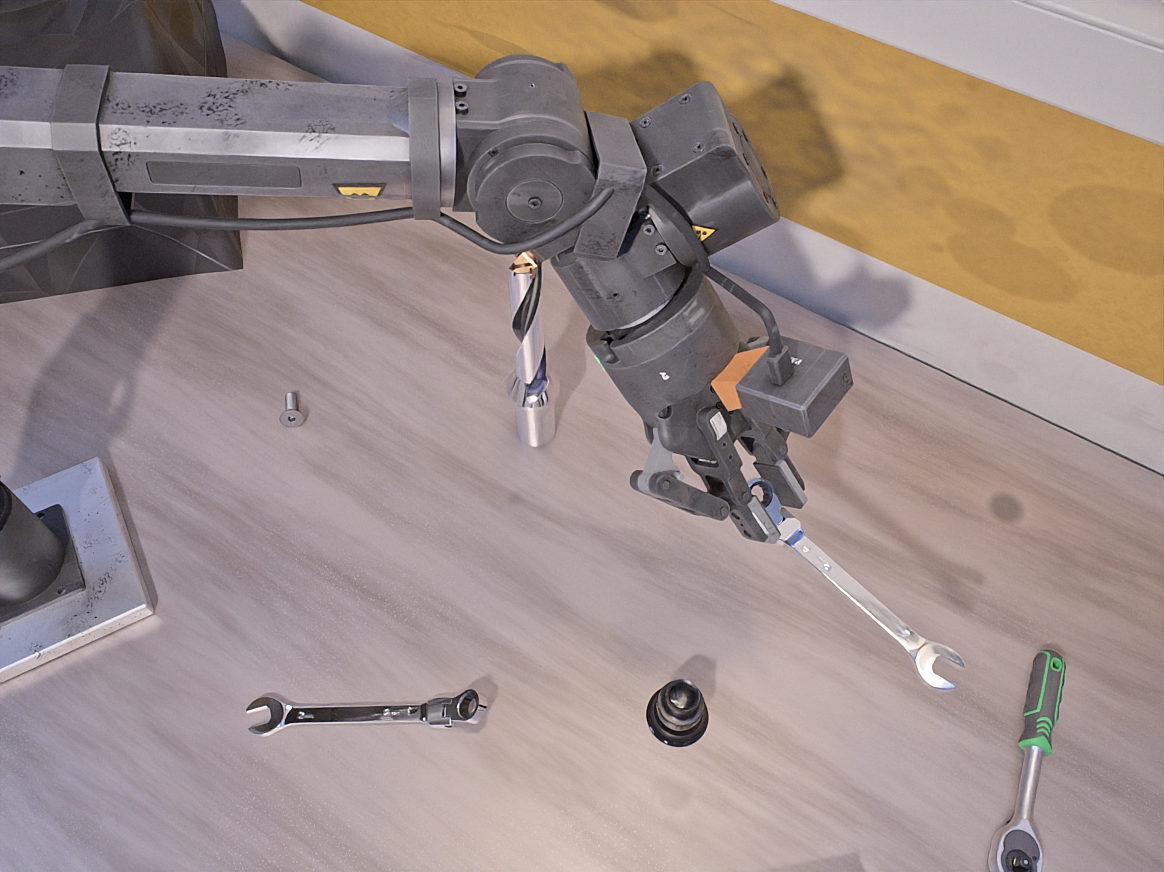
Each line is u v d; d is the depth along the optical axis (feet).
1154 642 2.328
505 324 2.855
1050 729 2.154
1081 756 2.180
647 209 1.550
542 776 2.149
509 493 2.542
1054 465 2.599
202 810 2.106
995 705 2.242
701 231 1.548
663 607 2.369
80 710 2.224
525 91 1.409
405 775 2.148
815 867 2.050
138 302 2.893
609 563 2.433
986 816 2.109
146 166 1.326
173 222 1.427
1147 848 2.076
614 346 1.673
